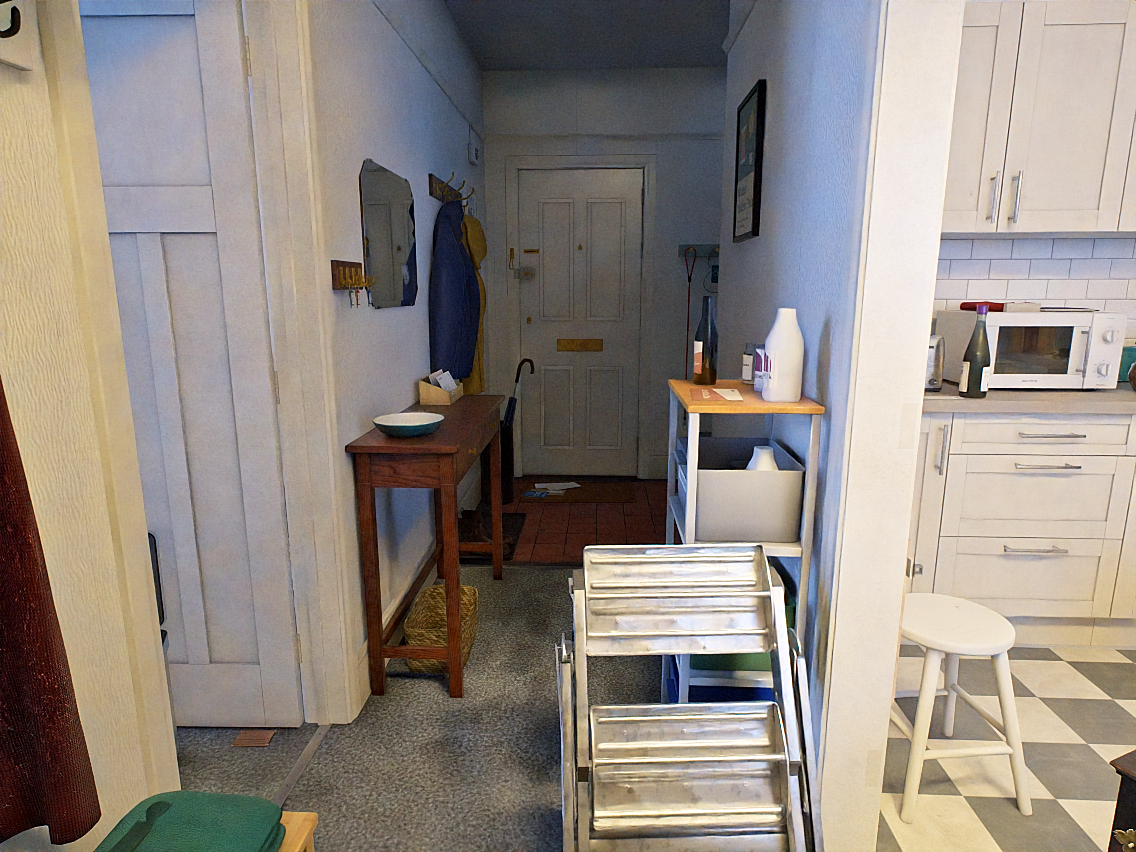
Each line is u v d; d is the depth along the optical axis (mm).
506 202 4374
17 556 773
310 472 1893
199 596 1933
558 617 2710
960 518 2339
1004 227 2370
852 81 1357
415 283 2696
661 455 4658
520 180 4360
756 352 1658
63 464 953
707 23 3485
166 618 1895
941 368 2366
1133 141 2295
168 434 1839
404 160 2586
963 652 1610
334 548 1936
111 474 1028
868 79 1241
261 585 1922
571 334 4539
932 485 2313
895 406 1328
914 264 1274
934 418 2267
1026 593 2380
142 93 1677
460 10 3318
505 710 2112
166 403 1822
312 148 1739
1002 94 2287
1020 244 2685
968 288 2729
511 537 3574
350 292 1916
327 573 1952
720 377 2813
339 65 1939
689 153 4274
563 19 3431
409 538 2702
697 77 4184
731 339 2584
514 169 4338
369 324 2211
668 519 1929
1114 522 2306
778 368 1481
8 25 839
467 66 3774
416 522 2804
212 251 1750
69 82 936
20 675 819
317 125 1752
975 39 2266
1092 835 1625
